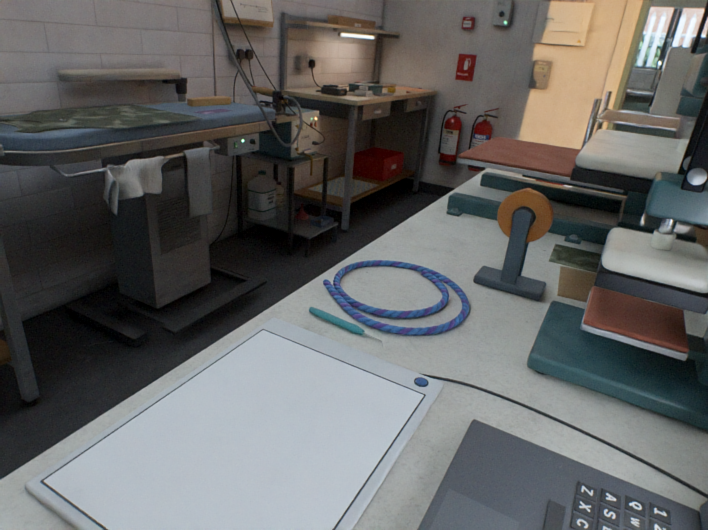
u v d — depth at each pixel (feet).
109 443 1.597
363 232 11.438
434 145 14.318
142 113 6.509
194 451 1.592
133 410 1.780
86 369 6.247
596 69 11.737
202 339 7.035
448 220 3.998
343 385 1.951
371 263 3.045
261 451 1.613
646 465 1.724
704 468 1.732
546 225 2.699
